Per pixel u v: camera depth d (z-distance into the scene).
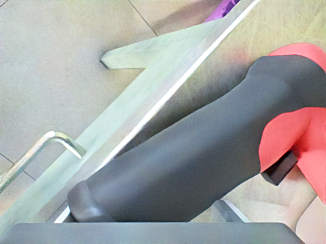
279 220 0.246
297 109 0.164
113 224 0.095
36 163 0.884
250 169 0.161
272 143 0.162
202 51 0.203
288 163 0.190
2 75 0.815
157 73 0.301
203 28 0.360
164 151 0.146
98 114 0.936
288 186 0.244
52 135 0.256
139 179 0.138
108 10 0.901
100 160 0.185
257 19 0.208
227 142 0.150
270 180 0.190
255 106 0.158
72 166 0.269
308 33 0.228
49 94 0.870
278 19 0.215
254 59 0.212
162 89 0.202
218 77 0.202
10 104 0.834
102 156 0.187
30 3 0.816
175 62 0.286
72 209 0.134
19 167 0.249
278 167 0.187
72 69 0.885
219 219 0.146
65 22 0.858
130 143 0.184
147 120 0.187
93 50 0.901
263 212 0.237
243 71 0.209
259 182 0.231
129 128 0.191
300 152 0.194
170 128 0.164
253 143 0.156
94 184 0.142
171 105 0.191
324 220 0.238
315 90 0.162
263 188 0.234
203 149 0.147
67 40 0.868
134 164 0.144
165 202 0.141
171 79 0.205
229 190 0.162
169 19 0.982
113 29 0.915
